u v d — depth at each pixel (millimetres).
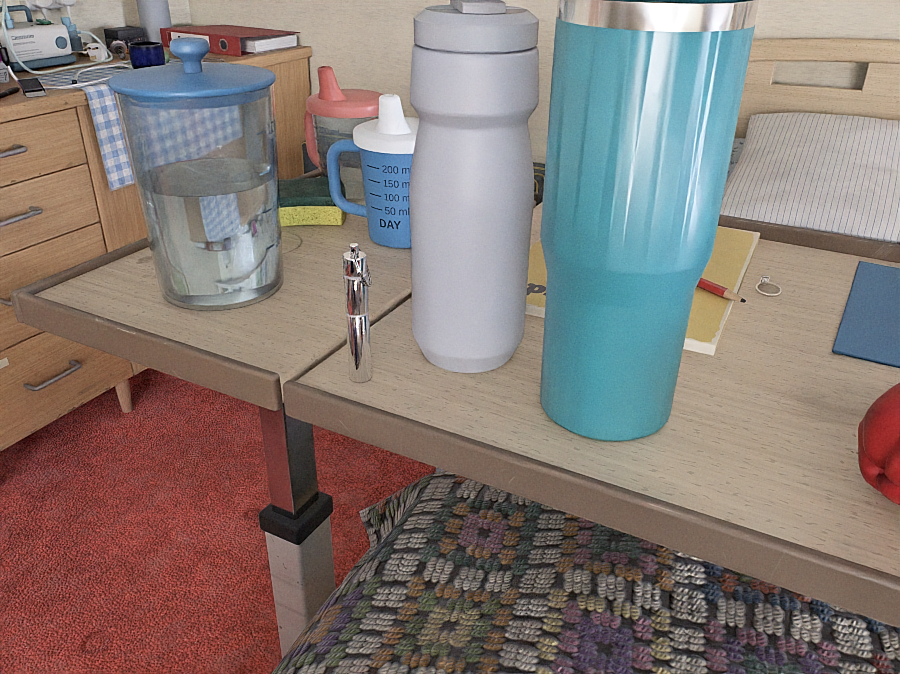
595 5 321
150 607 1521
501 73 394
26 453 1950
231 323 539
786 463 407
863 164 1372
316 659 562
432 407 449
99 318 530
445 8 410
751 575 360
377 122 623
